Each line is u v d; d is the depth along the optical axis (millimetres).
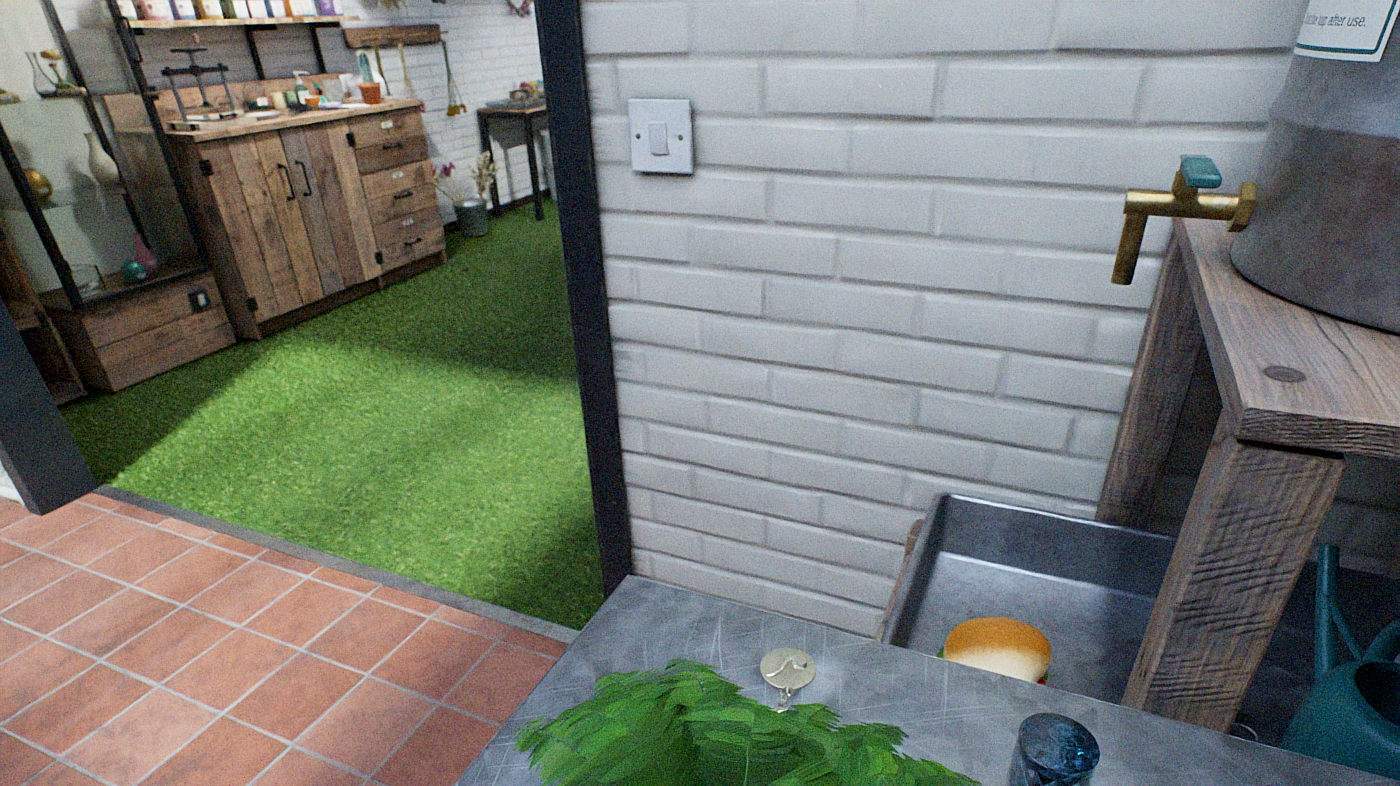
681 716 300
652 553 1364
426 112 4836
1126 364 899
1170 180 796
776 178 962
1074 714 456
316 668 1756
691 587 1360
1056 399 948
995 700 467
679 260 1068
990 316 933
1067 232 858
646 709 259
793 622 531
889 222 930
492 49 5254
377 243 4050
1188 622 447
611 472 1291
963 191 881
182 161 3204
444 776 1500
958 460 1040
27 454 2267
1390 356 422
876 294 979
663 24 926
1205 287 533
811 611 1272
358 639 1835
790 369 1082
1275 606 423
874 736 320
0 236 2750
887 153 895
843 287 992
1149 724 448
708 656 505
